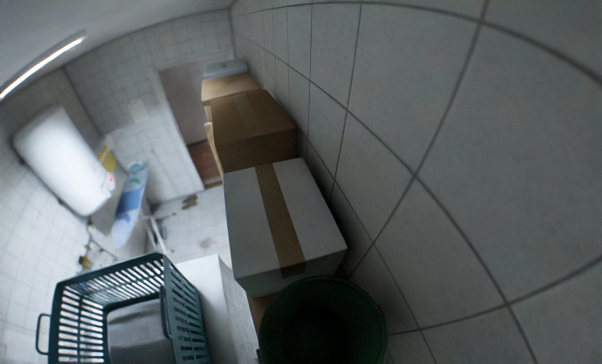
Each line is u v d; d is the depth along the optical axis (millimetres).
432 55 118
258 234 353
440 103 131
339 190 384
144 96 1796
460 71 102
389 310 293
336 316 388
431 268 189
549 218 68
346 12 186
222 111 559
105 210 1817
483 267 124
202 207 3009
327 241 343
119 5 301
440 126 139
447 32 95
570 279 53
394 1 121
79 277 375
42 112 709
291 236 350
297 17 310
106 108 1666
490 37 69
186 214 2926
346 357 306
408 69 147
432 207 173
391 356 306
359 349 281
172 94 3117
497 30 62
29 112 765
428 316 200
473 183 123
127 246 2106
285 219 372
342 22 202
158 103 1932
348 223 382
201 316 544
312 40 294
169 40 1468
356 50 204
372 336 258
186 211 2962
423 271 202
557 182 60
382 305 314
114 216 1815
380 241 284
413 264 219
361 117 247
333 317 389
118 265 410
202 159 3767
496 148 97
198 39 1580
